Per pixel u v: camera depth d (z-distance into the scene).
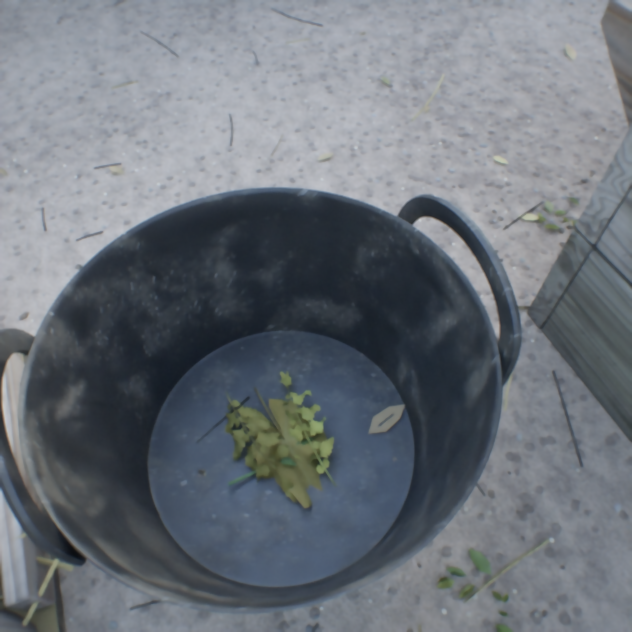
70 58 0.914
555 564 0.450
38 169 0.751
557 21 0.953
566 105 0.811
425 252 0.425
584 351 0.525
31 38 0.953
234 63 0.895
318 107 0.821
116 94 0.851
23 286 0.631
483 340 0.377
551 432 0.516
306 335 0.583
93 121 0.811
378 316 0.517
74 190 0.725
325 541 0.463
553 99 0.820
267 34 0.947
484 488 0.487
